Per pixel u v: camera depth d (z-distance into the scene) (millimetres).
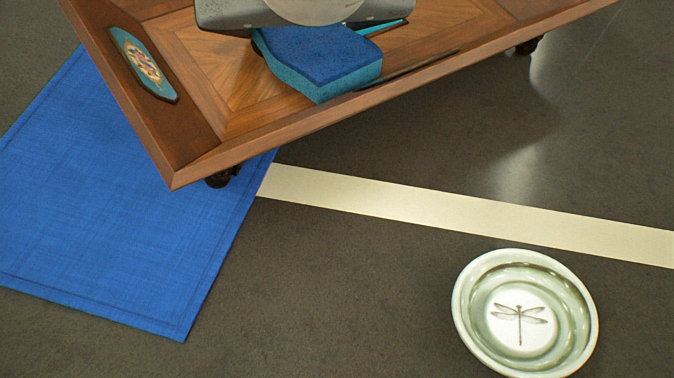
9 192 506
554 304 464
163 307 455
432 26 600
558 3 592
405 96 594
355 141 559
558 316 459
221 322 454
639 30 667
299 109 527
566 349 442
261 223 504
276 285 473
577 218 522
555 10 585
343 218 511
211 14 449
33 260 472
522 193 534
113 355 436
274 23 468
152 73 504
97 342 441
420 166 546
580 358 426
